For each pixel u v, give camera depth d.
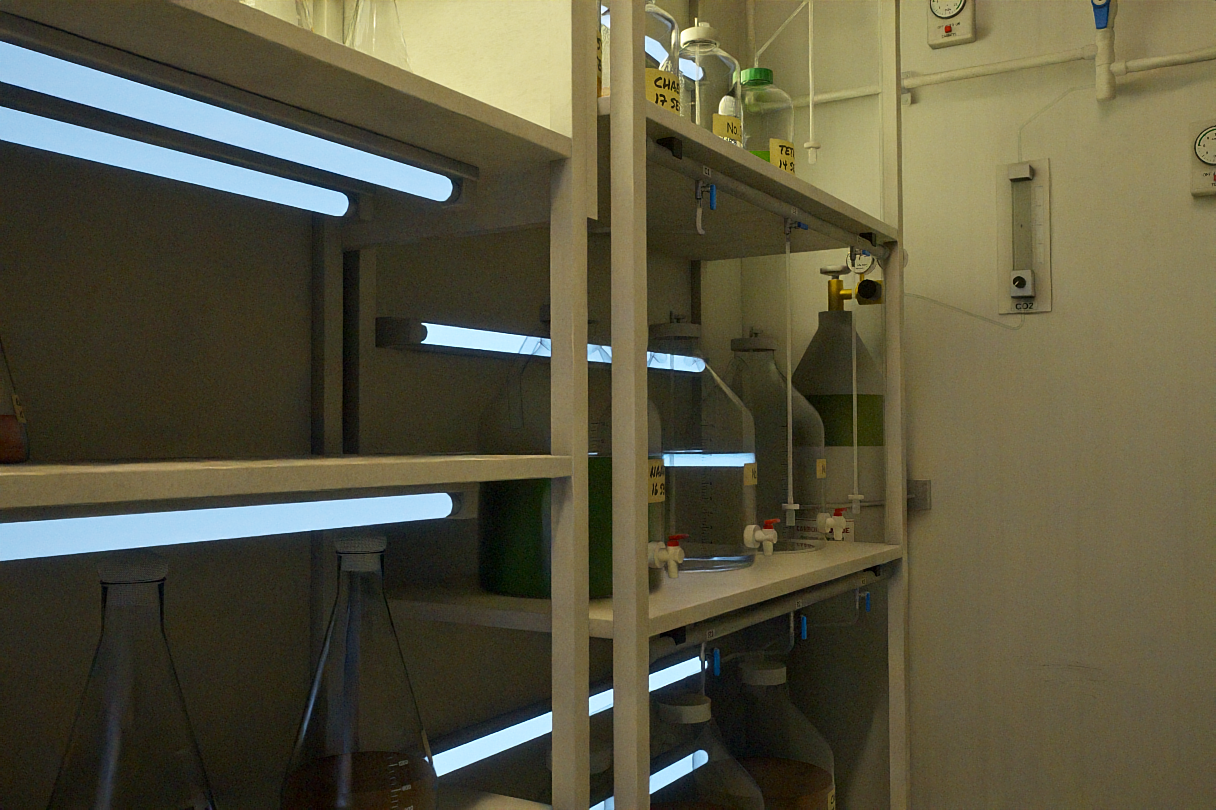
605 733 1.957
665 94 1.622
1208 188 2.008
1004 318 2.224
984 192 2.251
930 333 2.300
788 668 2.442
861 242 1.918
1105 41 2.080
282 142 1.000
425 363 1.571
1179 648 2.049
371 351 1.446
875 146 2.371
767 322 2.488
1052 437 2.172
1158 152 2.088
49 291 1.096
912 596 2.305
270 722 1.320
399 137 1.112
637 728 1.205
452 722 1.604
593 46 1.242
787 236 1.661
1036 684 2.175
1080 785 2.130
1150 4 2.102
